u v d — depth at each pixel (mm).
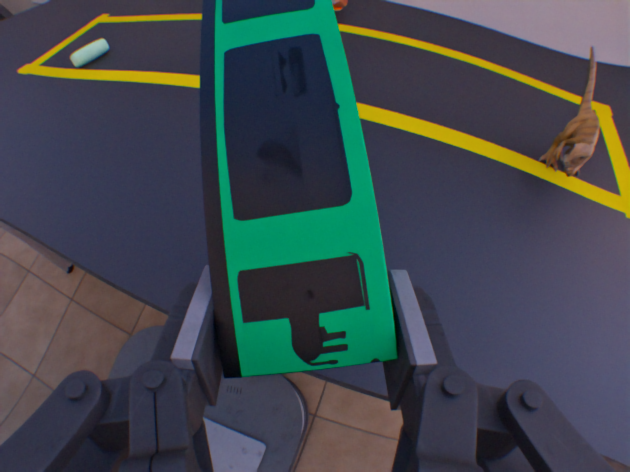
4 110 465
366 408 893
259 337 81
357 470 805
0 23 649
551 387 244
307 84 88
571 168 319
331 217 83
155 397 58
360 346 79
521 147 386
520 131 401
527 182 357
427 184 353
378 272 80
